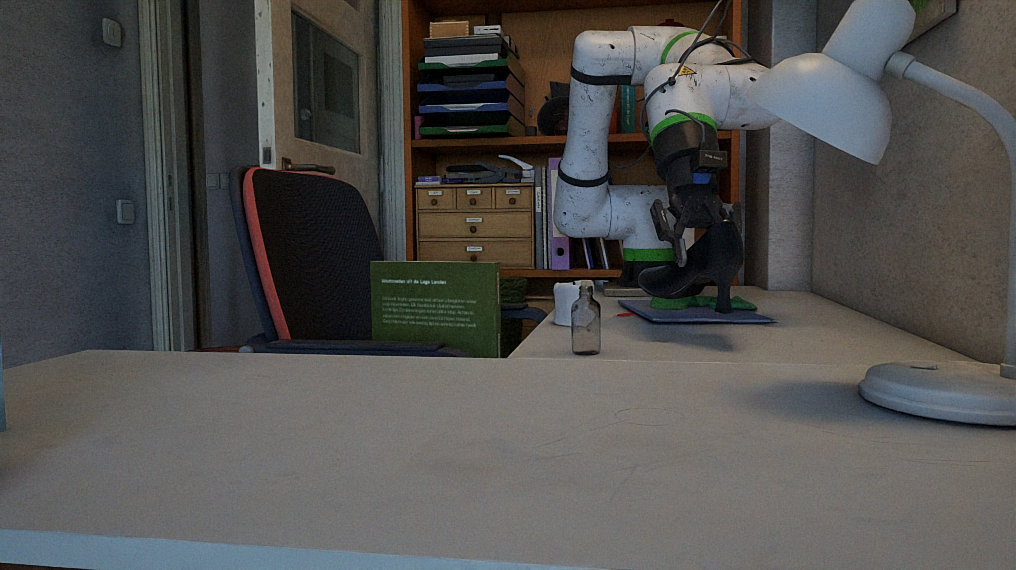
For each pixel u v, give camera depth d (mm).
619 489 514
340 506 488
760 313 1474
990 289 948
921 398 686
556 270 2192
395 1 2493
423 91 2148
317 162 2019
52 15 2260
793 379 862
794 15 1894
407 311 1340
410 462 576
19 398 803
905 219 1251
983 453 585
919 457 577
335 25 2150
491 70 2161
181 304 2772
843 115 733
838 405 740
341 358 1023
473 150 2355
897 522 454
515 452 599
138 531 451
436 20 2473
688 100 1185
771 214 1940
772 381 853
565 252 2174
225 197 4095
